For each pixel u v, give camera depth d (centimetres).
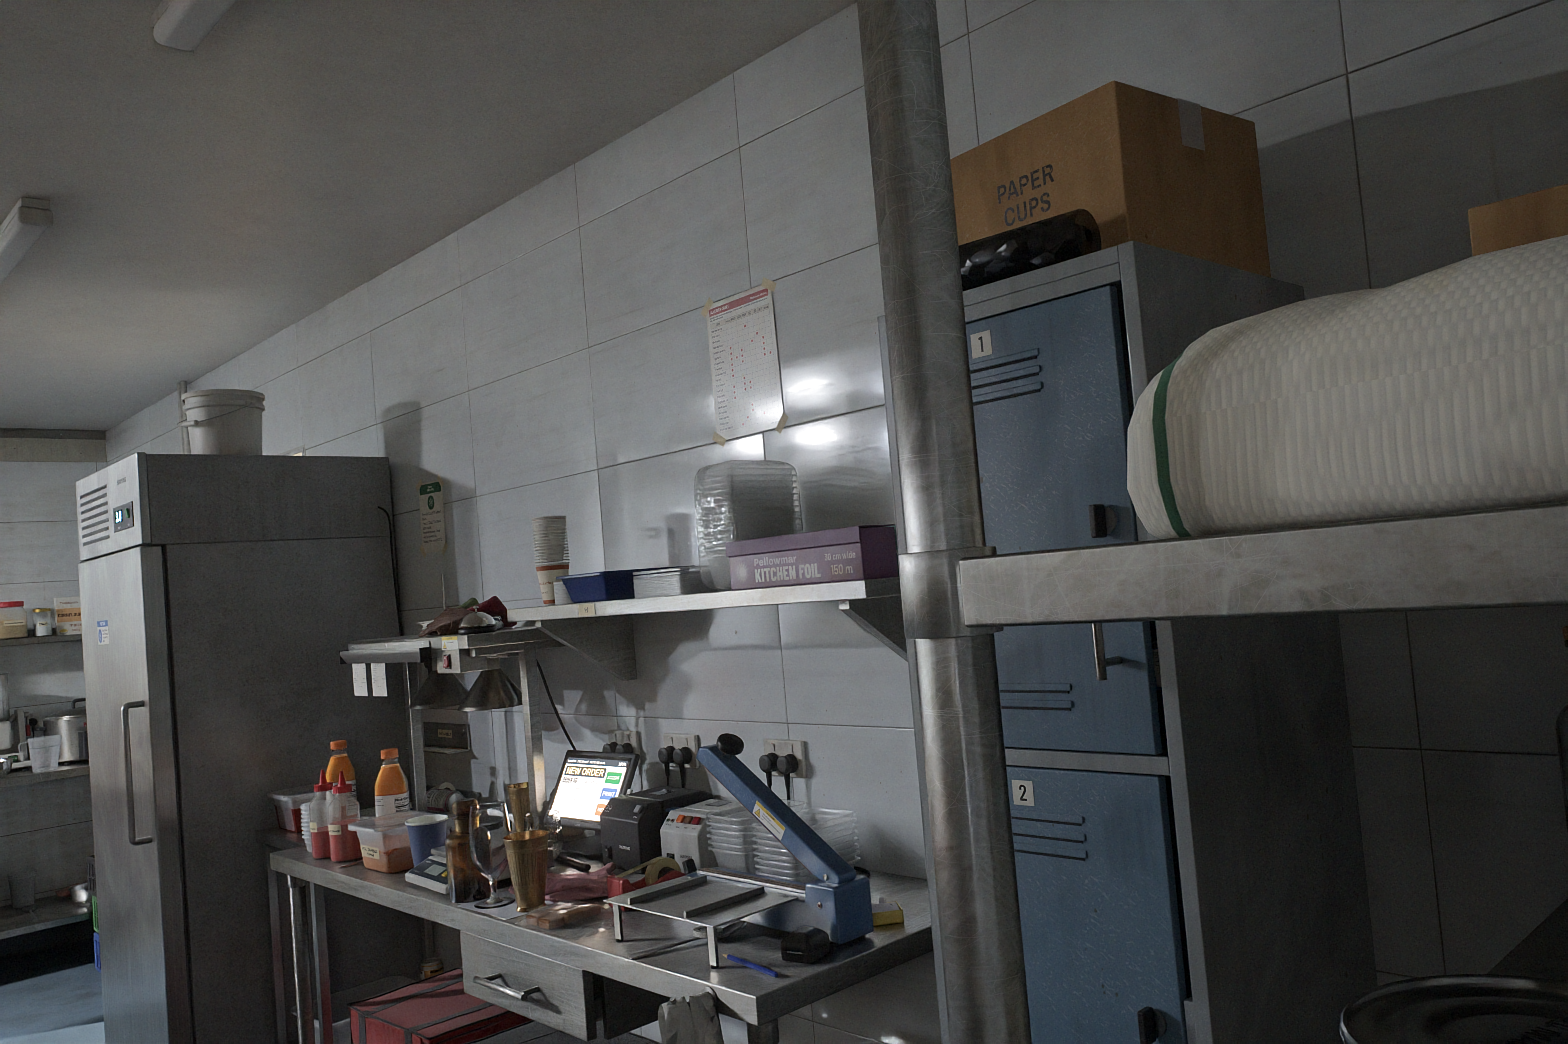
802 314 232.7
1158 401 53.7
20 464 576.7
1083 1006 136.8
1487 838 147.1
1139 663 130.3
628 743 276.6
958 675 53.4
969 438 54.5
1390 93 152.8
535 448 305.6
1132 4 179.0
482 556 327.2
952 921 53.5
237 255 338.2
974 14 200.4
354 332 383.5
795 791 238.1
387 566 357.3
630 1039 250.3
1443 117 148.3
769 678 242.8
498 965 211.0
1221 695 133.6
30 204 281.4
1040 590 49.4
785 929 185.1
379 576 355.3
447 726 343.1
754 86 240.8
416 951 352.5
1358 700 157.9
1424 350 43.9
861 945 177.2
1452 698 149.5
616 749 276.1
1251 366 49.6
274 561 334.4
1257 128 165.6
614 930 196.3
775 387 238.7
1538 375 40.7
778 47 235.4
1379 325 45.5
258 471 333.7
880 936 180.9
